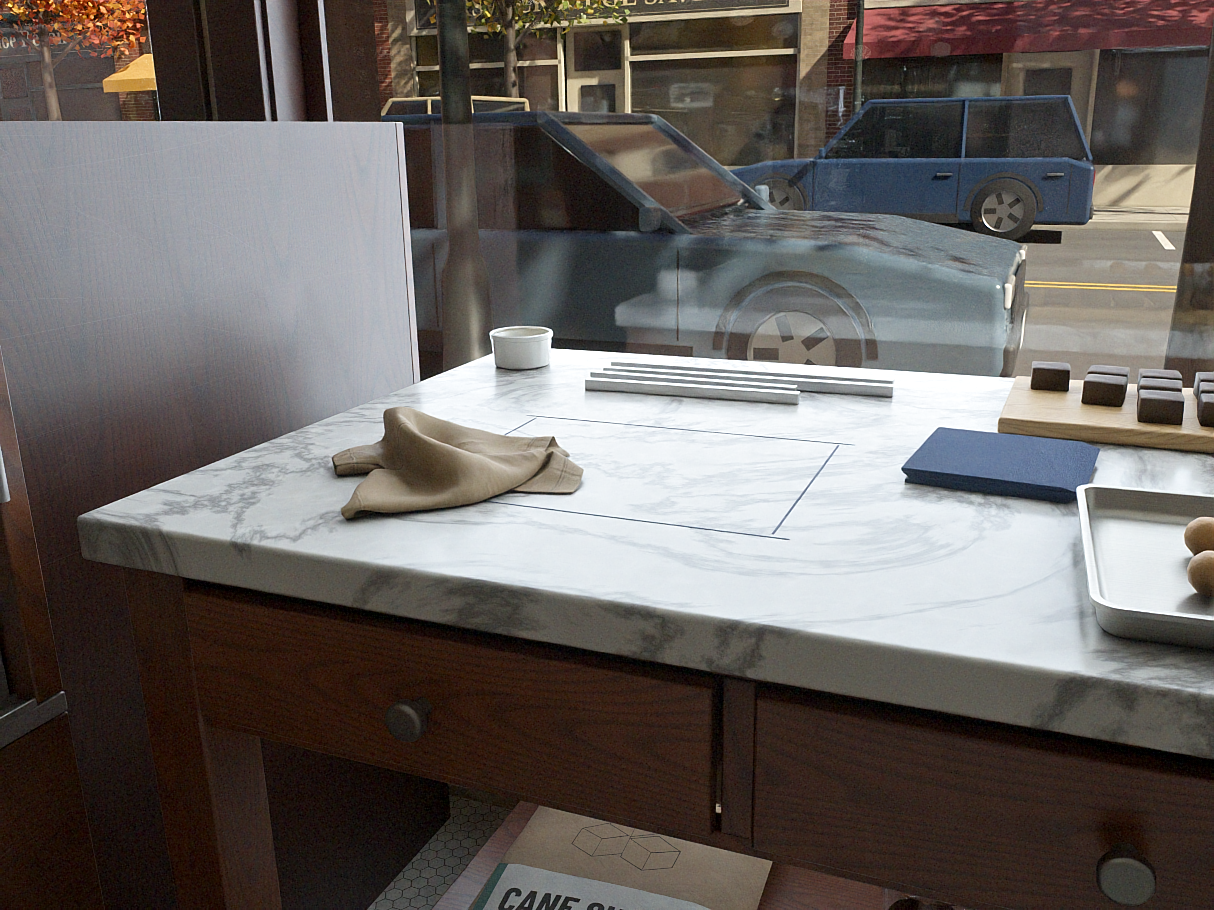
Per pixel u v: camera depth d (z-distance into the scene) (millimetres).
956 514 858
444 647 800
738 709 734
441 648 802
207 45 1756
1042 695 613
